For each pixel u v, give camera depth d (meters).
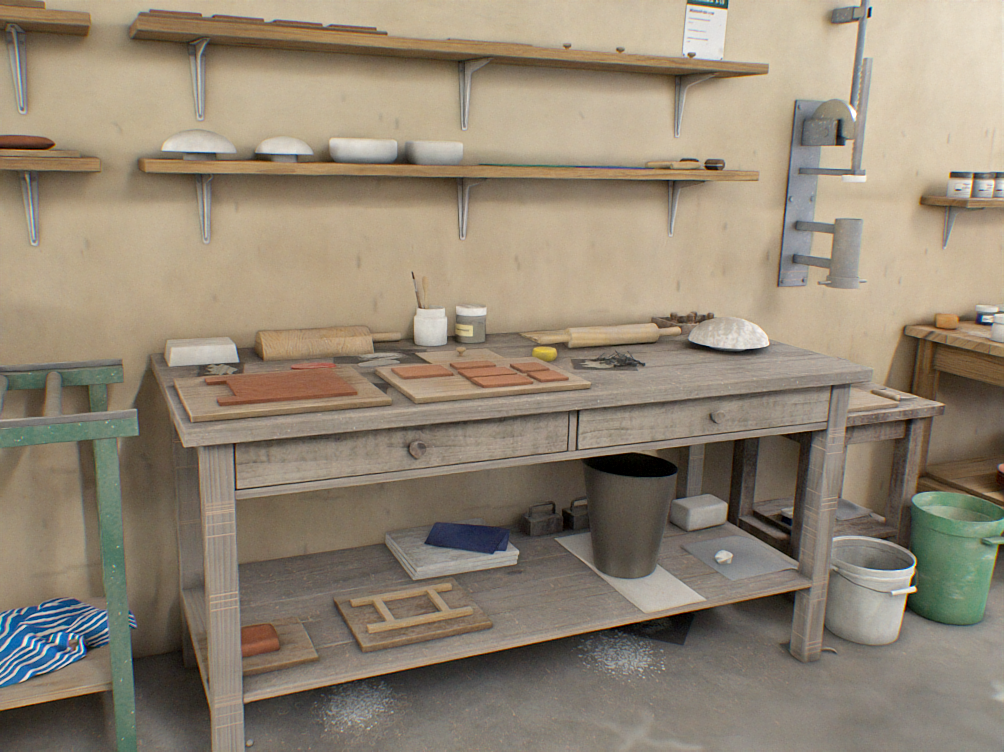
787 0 2.972
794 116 3.074
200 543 2.482
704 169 2.913
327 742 2.246
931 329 3.400
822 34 3.054
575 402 2.116
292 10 2.388
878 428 2.988
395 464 2.014
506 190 2.730
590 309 2.931
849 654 2.707
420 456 1.999
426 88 2.570
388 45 2.285
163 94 2.311
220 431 1.808
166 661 2.578
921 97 3.278
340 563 2.618
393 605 2.348
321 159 2.498
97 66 2.240
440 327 2.586
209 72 2.341
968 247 3.529
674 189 2.945
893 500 3.105
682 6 2.828
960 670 2.640
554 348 2.606
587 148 2.805
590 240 2.877
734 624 2.861
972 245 3.535
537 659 2.634
